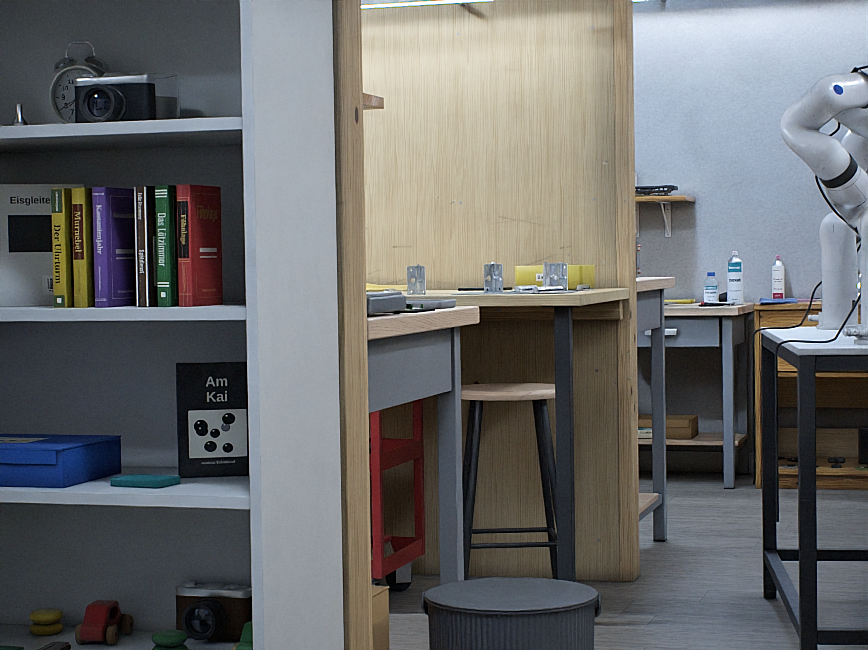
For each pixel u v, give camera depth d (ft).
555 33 17.043
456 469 11.586
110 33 9.475
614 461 17.055
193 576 9.470
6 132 8.554
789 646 14.175
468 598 10.540
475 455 15.644
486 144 17.289
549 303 14.854
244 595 9.235
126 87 8.847
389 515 17.742
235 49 9.271
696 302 25.425
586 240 17.042
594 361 17.070
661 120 25.459
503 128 17.232
